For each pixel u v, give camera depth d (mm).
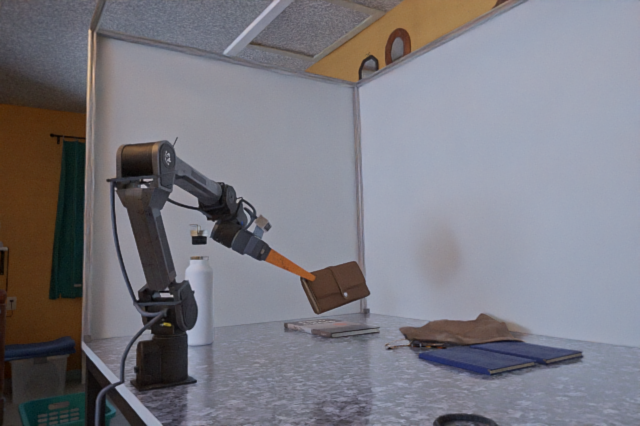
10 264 4256
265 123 1772
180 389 828
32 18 2857
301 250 1802
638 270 1089
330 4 2791
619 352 1040
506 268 1380
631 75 1115
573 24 1235
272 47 3337
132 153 820
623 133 1125
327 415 671
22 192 4356
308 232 1826
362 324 1465
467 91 1520
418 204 1688
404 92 1767
